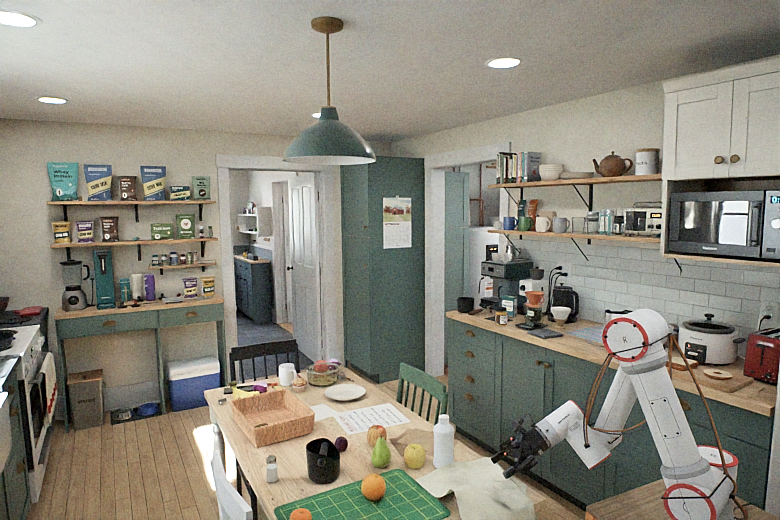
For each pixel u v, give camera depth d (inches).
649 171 98.56
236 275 302.42
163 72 93.20
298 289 216.16
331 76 98.12
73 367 149.56
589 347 98.67
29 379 102.90
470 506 54.78
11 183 137.48
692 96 81.48
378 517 54.70
